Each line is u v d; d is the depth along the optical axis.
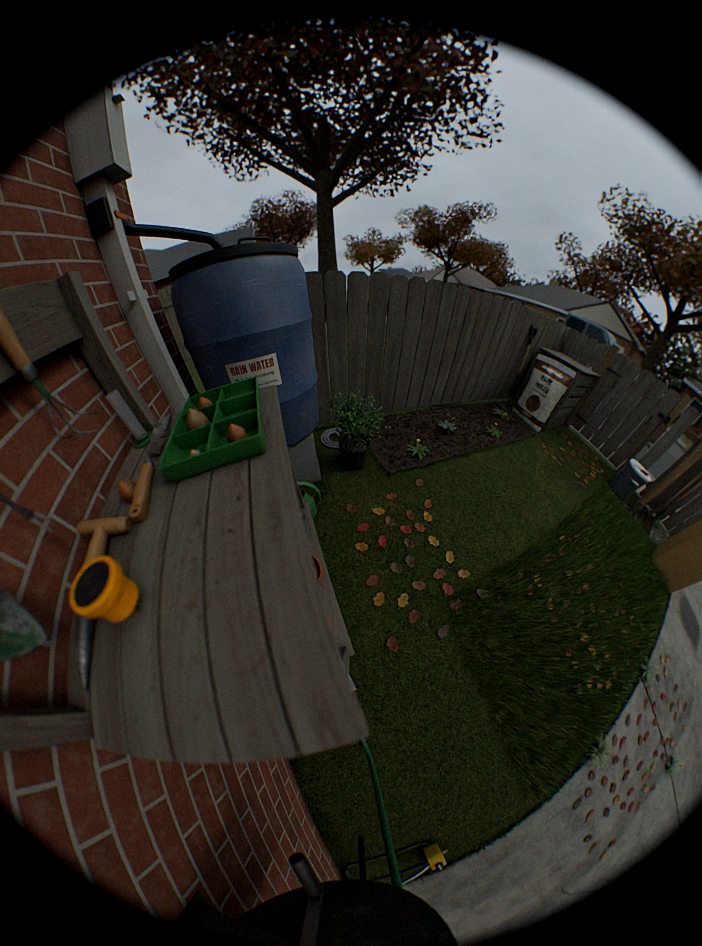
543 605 0.851
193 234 0.331
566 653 0.649
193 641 0.169
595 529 1.092
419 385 1.757
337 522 1.227
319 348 1.252
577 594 0.841
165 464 0.296
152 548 0.234
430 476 1.450
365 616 0.905
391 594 0.969
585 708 0.436
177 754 0.087
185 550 0.237
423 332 1.350
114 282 0.251
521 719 0.513
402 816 0.299
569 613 0.790
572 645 0.648
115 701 0.101
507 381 2.024
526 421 1.973
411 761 0.477
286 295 0.541
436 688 0.680
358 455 1.340
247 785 0.246
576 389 1.520
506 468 1.515
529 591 0.911
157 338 0.448
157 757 0.077
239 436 0.336
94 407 0.276
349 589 0.988
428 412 1.972
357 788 0.405
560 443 1.797
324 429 1.782
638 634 0.530
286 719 0.135
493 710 0.574
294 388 0.817
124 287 0.279
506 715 0.544
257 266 0.420
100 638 0.142
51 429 0.170
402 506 1.295
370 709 0.640
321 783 0.418
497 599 0.911
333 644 0.180
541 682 0.603
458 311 1.251
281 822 0.203
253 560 0.238
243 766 0.291
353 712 0.139
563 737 0.360
